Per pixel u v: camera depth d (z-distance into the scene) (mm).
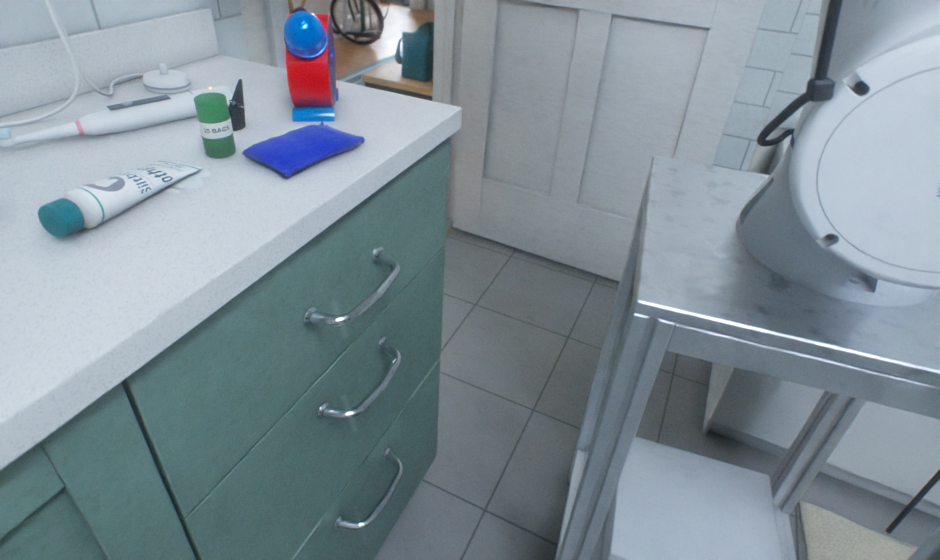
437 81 1858
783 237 566
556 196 1799
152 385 405
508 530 1128
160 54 796
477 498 1183
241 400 505
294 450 616
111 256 430
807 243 548
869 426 1133
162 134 624
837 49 347
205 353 445
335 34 3838
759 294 544
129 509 418
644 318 535
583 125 1642
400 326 787
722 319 510
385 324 740
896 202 334
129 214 481
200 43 851
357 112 706
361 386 727
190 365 434
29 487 340
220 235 461
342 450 729
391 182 646
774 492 1026
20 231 452
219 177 545
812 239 545
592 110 1607
